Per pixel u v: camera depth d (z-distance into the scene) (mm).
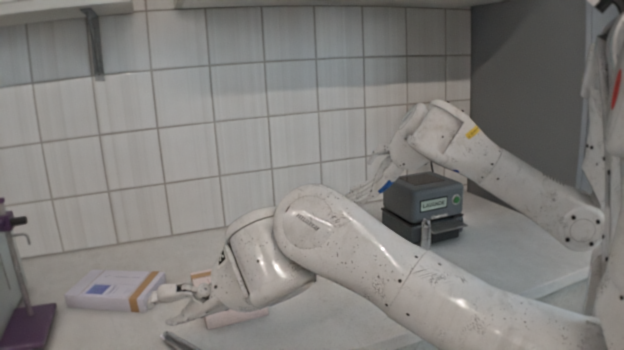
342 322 760
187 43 1087
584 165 688
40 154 1014
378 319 763
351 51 1251
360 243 418
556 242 1013
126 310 809
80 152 1051
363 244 418
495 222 1166
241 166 1214
